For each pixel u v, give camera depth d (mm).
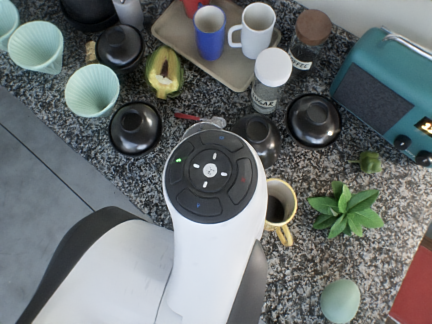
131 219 267
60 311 215
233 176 203
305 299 566
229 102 708
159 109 707
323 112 596
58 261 231
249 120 586
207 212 194
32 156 1611
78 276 226
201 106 706
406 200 621
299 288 572
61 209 1513
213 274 203
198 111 702
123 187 647
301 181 640
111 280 223
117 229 249
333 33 671
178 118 698
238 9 777
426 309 839
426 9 551
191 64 746
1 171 1588
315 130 589
